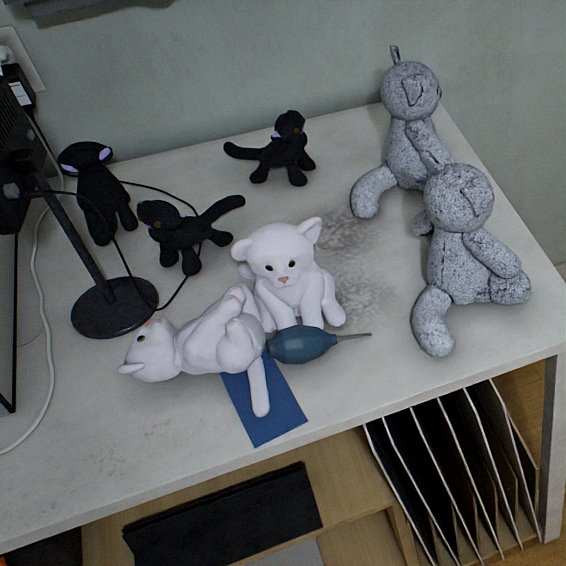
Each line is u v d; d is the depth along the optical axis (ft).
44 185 3.045
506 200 4.221
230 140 4.600
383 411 3.269
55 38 3.905
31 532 2.835
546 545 5.412
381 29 4.643
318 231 3.248
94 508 2.899
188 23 4.135
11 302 3.582
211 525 4.094
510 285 3.526
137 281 3.706
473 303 3.668
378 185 4.157
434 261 3.518
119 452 3.070
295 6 4.321
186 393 3.278
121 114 4.318
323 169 4.405
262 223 4.066
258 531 4.073
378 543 5.192
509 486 4.942
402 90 3.809
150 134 4.472
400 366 3.393
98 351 3.438
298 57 4.538
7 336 3.397
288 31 4.403
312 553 5.119
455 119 5.351
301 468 4.203
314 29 4.462
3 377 3.206
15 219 2.868
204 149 4.532
